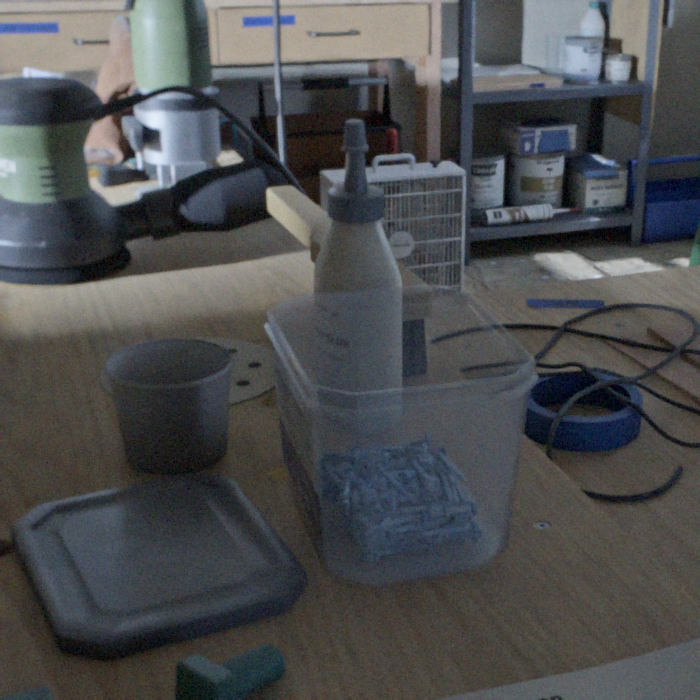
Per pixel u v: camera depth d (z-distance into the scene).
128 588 0.623
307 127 3.625
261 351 0.919
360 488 0.662
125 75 1.436
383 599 0.639
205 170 1.111
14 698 0.539
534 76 3.761
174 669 0.582
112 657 0.585
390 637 0.610
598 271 3.795
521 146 3.831
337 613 0.626
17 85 1.000
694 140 4.355
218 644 0.600
